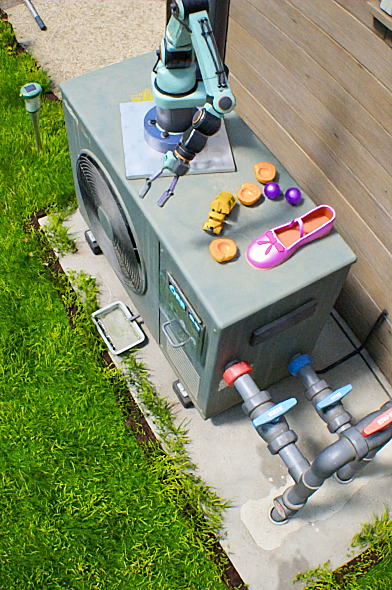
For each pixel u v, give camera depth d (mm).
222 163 1645
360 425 1336
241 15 1942
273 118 2085
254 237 1545
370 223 1838
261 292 1465
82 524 1866
